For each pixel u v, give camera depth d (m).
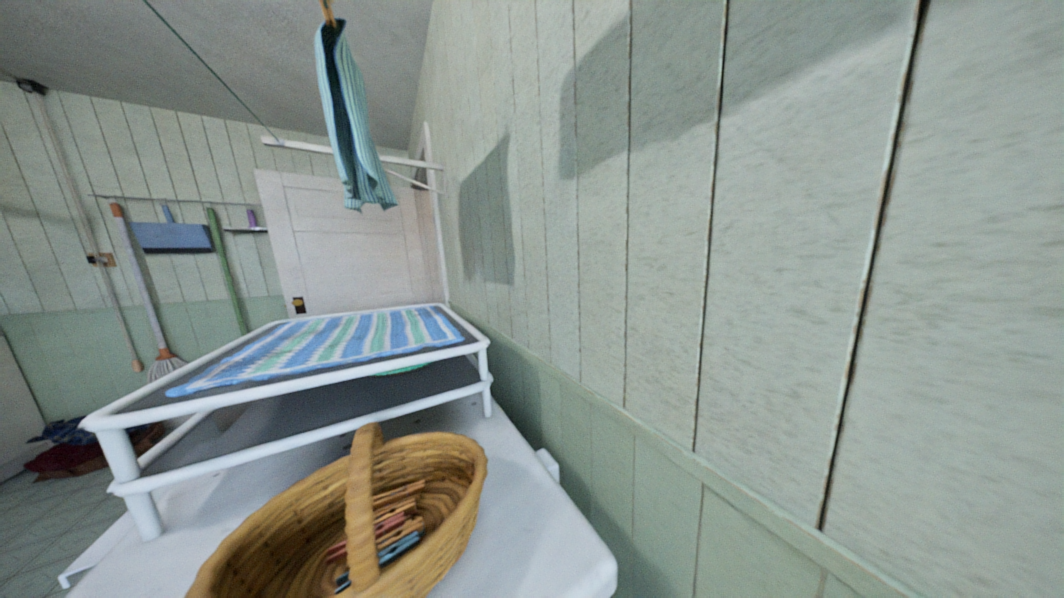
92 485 1.123
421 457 0.362
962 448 0.130
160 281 1.420
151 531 0.299
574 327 0.403
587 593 0.245
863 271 0.149
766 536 0.210
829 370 0.167
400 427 0.491
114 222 1.318
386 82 1.197
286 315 1.712
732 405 0.220
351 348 0.481
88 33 0.908
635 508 0.338
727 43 0.189
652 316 0.277
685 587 0.287
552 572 0.258
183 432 0.371
